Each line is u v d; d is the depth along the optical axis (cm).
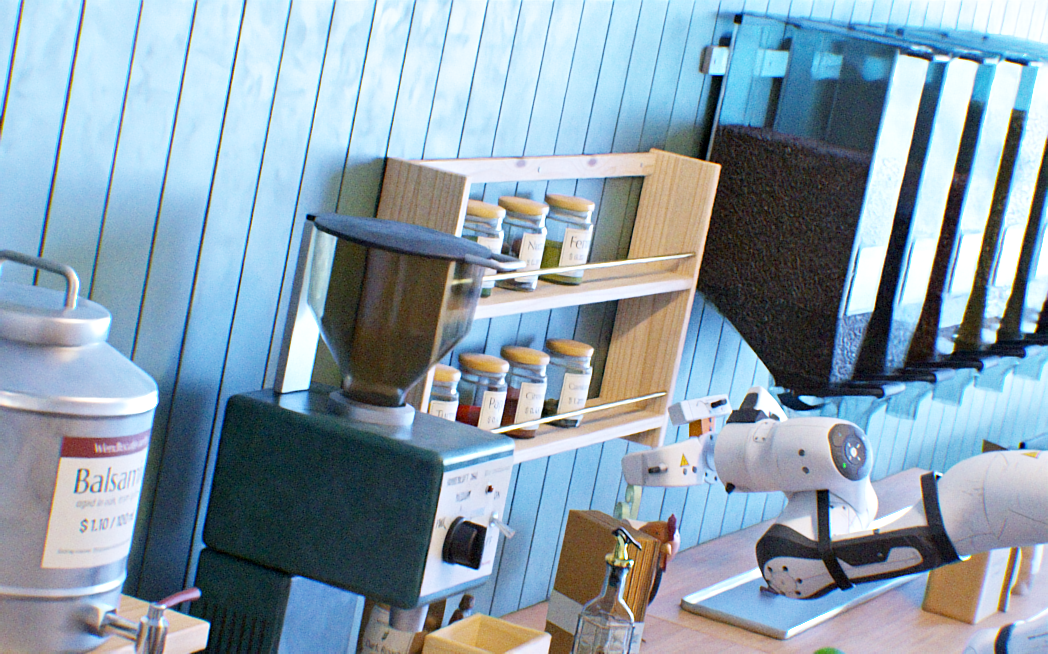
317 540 309.6
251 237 321.3
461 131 362.4
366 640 356.3
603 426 403.5
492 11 361.9
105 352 259.0
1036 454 336.5
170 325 310.3
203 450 323.3
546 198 385.0
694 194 416.7
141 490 313.4
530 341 397.8
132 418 256.1
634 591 364.1
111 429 254.0
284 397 316.4
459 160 361.1
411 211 344.9
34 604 253.4
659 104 418.6
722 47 432.9
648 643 414.9
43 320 253.3
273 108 318.7
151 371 309.1
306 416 309.8
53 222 285.3
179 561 324.6
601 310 418.0
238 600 314.6
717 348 466.3
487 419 371.7
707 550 479.6
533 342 398.8
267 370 332.2
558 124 388.4
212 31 303.4
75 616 256.4
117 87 289.6
